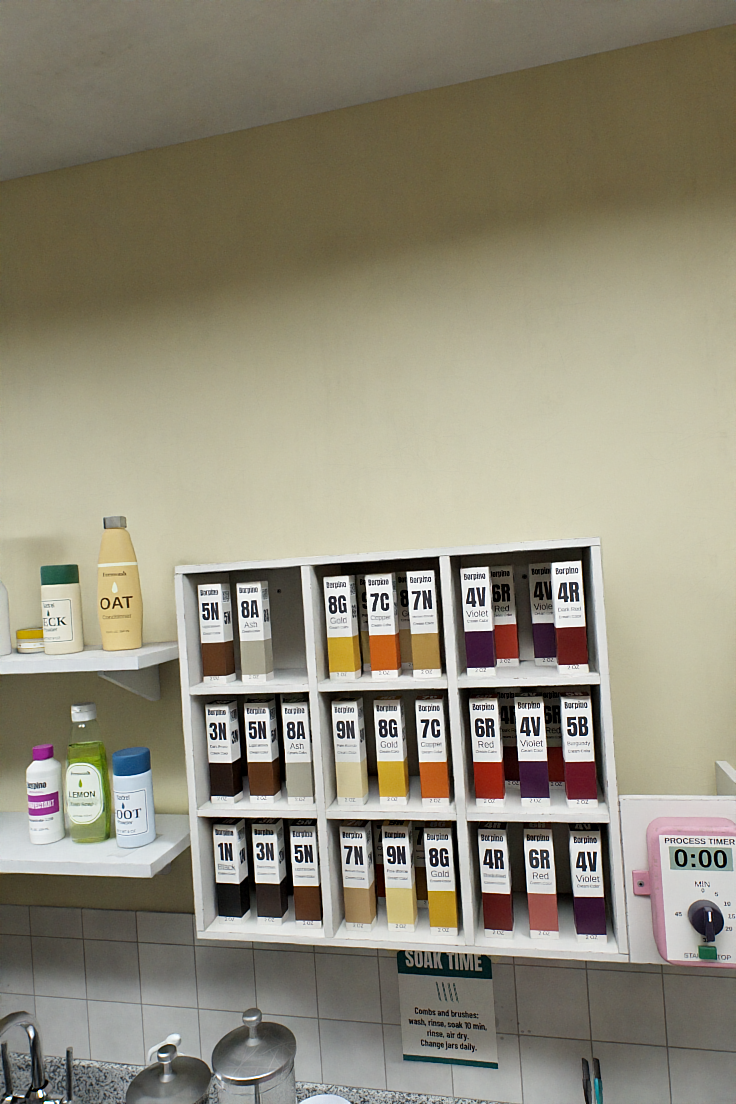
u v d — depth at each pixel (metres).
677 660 1.037
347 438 1.146
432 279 1.114
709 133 1.023
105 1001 1.238
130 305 1.231
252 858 1.175
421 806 0.969
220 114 1.141
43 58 0.996
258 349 1.179
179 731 1.214
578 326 1.065
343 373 1.146
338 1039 1.145
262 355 1.177
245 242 1.183
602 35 1.022
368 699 1.130
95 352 1.246
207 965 1.195
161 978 1.214
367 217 1.136
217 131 1.184
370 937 0.971
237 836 1.032
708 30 1.023
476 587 0.951
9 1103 1.182
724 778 0.974
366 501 1.139
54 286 1.264
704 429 1.027
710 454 1.025
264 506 1.178
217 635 1.034
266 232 1.174
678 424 1.035
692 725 1.033
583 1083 1.006
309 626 0.980
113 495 1.240
